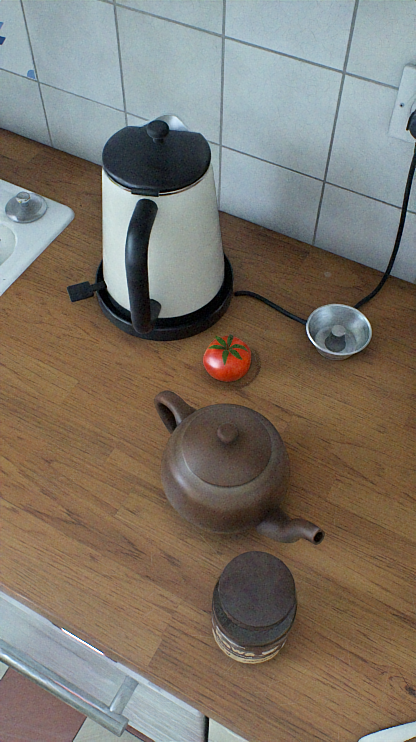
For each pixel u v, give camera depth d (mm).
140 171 721
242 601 569
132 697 980
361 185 858
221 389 831
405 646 662
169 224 747
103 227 808
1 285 919
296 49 767
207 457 656
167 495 690
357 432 798
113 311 873
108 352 861
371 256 935
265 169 914
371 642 664
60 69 963
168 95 903
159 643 662
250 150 904
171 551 715
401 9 680
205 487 655
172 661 653
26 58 980
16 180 1046
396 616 678
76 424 801
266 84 819
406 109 743
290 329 885
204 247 798
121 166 726
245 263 951
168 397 721
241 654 617
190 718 846
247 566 585
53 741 1412
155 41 851
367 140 807
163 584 695
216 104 876
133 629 670
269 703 633
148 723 1134
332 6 712
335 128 817
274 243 973
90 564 706
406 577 701
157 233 754
